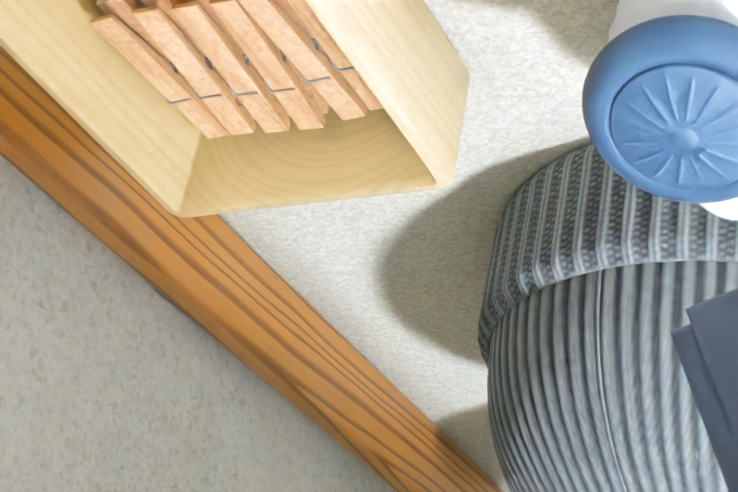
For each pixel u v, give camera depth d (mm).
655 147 378
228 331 638
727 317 120
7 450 527
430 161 481
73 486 557
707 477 478
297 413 707
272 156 533
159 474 606
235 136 548
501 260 559
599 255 507
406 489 775
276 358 667
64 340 562
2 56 524
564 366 506
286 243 652
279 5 470
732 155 373
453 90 498
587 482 502
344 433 719
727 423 112
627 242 501
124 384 592
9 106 525
